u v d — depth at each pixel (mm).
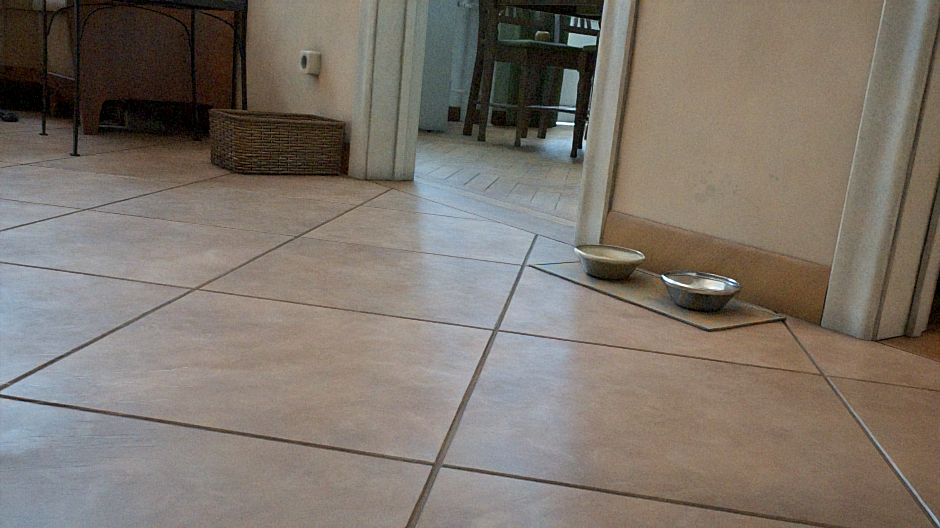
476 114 5326
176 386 864
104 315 1057
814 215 1361
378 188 2315
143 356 936
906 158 1230
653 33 1596
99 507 631
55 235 1436
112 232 1498
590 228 1738
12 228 1463
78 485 658
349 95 2497
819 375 1110
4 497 632
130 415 790
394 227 1798
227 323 1074
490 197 2354
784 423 928
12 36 3262
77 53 2284
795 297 1382
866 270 1287
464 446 793
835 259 1321
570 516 686
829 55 1325
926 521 738
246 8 2504
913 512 752
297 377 920
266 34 2916
